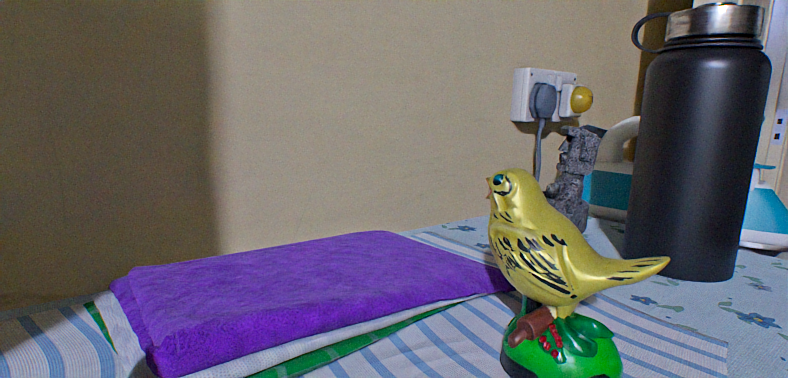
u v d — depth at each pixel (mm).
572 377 216
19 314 295
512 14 701
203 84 436
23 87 353
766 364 262
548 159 834
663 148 385
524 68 711
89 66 377
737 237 383
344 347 252
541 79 727
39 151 366
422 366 248
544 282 218
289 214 518
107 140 394
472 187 712
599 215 635
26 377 228
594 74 884
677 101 373
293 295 282
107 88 388
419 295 288
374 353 259
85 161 387
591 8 837
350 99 543
